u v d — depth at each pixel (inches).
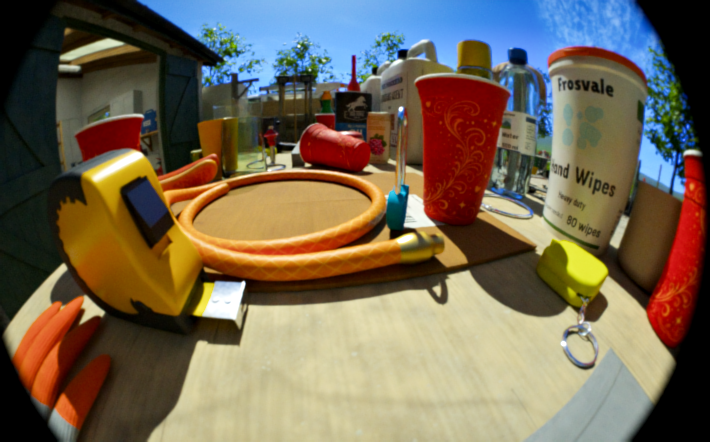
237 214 7.03
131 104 74.24
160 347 2.29
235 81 82.91
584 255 3.22
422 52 14.69
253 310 3.44
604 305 2.33
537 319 2.77
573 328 2.26
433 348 2.73
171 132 69.87
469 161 5.22
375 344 2.89
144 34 36.46
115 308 2.19
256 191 9.51
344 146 12.76
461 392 1.97
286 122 99.94
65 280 2.60
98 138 3.55
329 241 4.76
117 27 22.44
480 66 9.73
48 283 2.09
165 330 2.47
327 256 3.96
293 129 102.60
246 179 10.37
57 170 17.43
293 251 4.43
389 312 3.49
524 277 3.94
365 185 8.75
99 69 57.65
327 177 10.62
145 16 26.31
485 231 5.87
